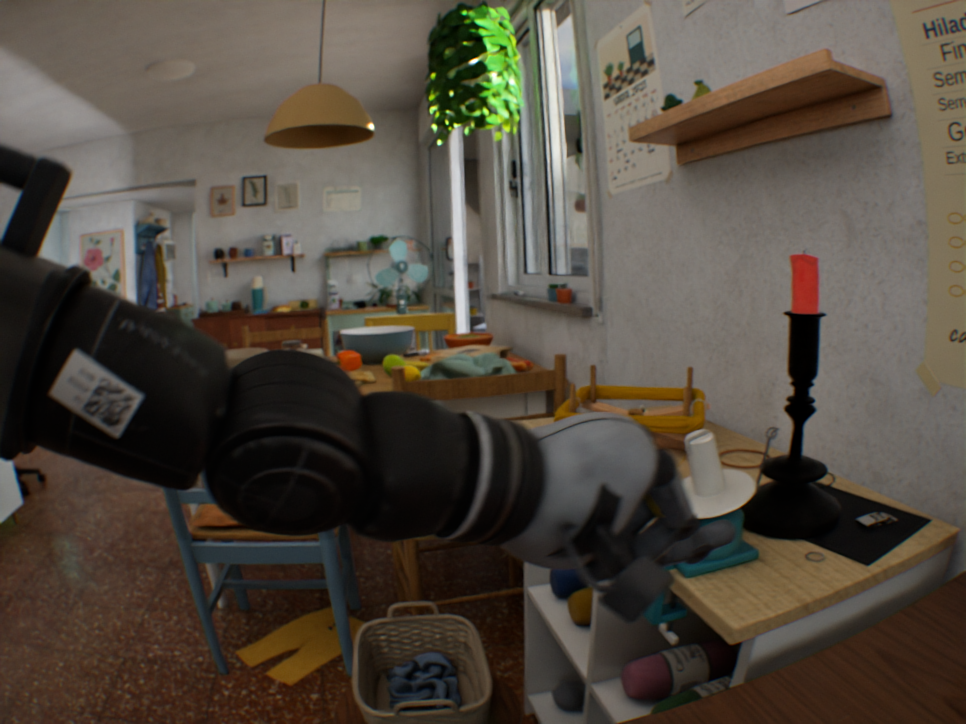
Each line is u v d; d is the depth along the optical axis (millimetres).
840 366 721
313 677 1358
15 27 1698
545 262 2040
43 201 160
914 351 583
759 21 752
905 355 599
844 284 700
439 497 217
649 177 1206
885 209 604
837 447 729
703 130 914
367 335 2043
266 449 186
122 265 4938
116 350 166
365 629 998
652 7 1055
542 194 2004
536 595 1115
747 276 922
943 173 495
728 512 489
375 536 219
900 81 521
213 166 4370
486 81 1701
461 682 1002
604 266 1487
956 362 515
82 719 973
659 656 768
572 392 885
